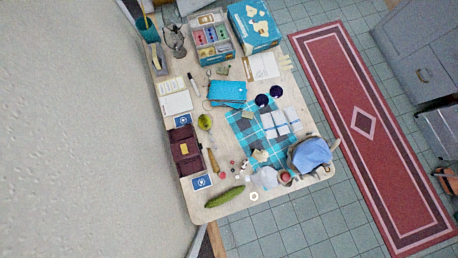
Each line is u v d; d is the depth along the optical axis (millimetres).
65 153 240
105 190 292
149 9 1658
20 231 166
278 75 752
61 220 206
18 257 158
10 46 214
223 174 591
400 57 1473
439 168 1385
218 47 737
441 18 1176
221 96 653
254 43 715
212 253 1264
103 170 302
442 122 1321
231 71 754
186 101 716
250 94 732
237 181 658
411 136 1464
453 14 1119
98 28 455
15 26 229
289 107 714
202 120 629
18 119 196
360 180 1379
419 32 1308
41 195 194
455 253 1282
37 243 176
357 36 1663
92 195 262
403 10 1358
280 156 678
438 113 1326
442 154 1385
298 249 1276
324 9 1725
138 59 707
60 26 314
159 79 742
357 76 1569
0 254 148
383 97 1530
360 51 1630
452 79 1213
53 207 202
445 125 1308
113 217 290
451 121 1269
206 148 683
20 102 204
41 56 253
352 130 1464
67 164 238
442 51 1217
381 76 1578
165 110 707
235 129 699
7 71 201
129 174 377
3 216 158
